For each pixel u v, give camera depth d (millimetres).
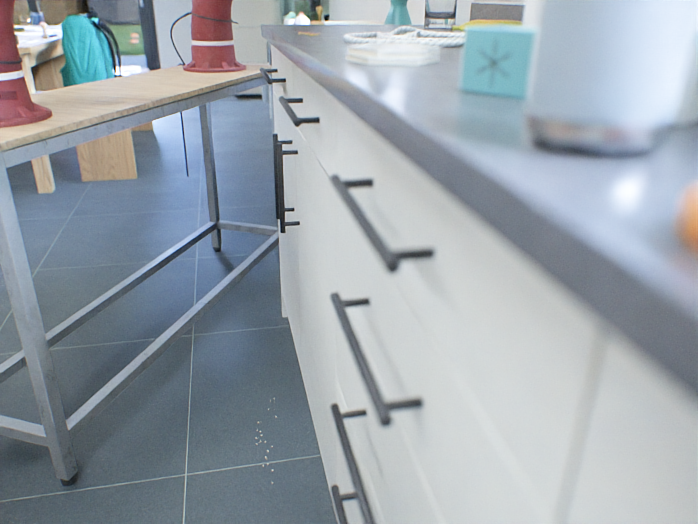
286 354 1780
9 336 1855
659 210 243
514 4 1481
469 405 409
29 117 1144
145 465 1357
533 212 254
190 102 1559
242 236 2636
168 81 1701
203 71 1887
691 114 408
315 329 1181
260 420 1504
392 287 583
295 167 1298
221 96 1713
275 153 1314
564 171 295
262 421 1501
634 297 194
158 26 6288
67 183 3329
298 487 1302
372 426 725
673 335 178
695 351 170
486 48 508
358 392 796
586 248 218
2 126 1105
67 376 1666
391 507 660
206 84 1655
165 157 3874
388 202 573
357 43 1016
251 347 1813
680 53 298
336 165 826
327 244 953
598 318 214
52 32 3782
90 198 3093
